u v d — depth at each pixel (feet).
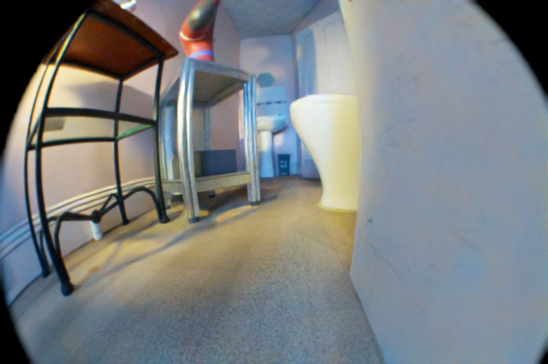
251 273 1.000
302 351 0.522
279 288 0.870
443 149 0.245
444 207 0.266
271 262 1.113
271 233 1.573
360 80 0.567
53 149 0.626
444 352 0.198
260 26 5.501
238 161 8.563
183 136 1.587
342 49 3.876
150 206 2.707
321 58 4.597
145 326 0.549
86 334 0.357
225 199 3.220
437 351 0.220
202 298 0.781
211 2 0.993
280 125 7.268
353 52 0.543
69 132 0.817
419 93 0.267
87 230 1.332
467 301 0.181
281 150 8.702
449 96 0.181
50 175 0.669
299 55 5.227
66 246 0.959
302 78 5.546
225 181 2.136
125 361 0.350
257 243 1.385
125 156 2.017
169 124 2.764
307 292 0.832
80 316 0.428
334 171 2.065
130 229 1.788
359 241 0.792
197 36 1.512
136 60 1.114
